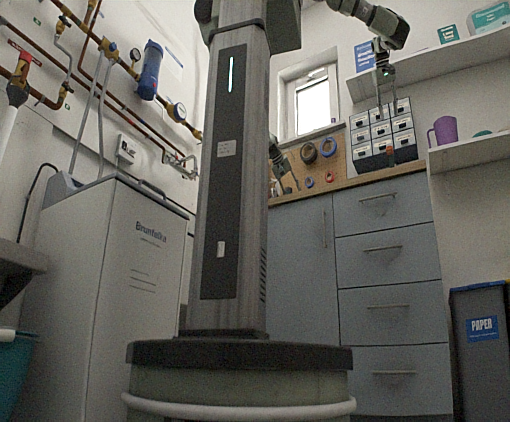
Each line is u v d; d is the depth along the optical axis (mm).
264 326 655
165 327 924
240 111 738
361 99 2071
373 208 1334
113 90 1389
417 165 1279
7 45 985
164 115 1671
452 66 1786
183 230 1042
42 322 834
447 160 1607
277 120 2406
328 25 2409
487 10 1644
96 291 743
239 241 644
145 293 874
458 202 1634
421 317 1139
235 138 720
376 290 1241
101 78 1334
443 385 1042
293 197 1531
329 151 2010
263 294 661
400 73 1873
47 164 1053
